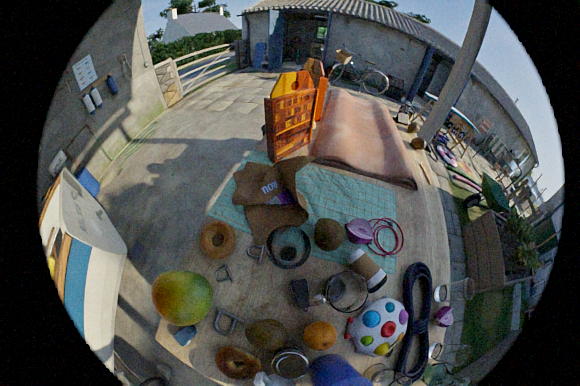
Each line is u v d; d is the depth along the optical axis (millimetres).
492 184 1175
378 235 401
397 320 231
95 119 784
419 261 353
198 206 1189
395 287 311
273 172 422
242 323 245
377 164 558
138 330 406
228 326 234
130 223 944
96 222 328
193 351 168
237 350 190
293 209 426
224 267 313
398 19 2246
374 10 2337
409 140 742
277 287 307
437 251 369
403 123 843
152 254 855
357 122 730
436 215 455
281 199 417
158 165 1414
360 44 2983
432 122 1014
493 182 1155
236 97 2513
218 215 395
